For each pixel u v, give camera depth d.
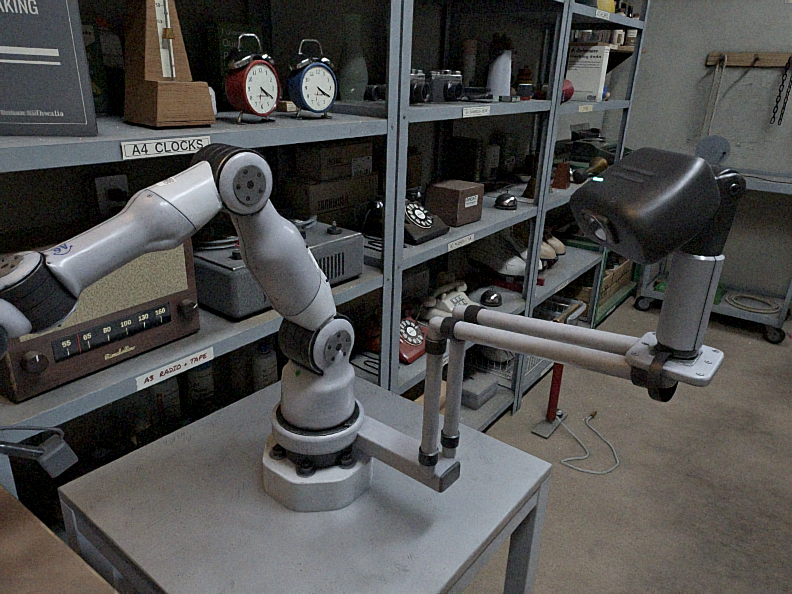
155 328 1.022
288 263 0.616
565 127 3.414
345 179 1.760
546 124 2.087
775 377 2.907
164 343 1.047
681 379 0.427
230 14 1.463
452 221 1.833
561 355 0.496
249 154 0.551
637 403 2.623
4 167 0.734
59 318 0.466
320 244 1.283
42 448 0.506
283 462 0.751
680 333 0.434
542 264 2.657
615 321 3.481
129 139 0.852
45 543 0.599
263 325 1.162
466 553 0.681
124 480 0.777
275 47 1.598
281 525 0.711
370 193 1.869
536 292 2.463
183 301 1.051
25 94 0.811
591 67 2.449
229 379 1.757
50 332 0.872
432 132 2.312
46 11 0.787
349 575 0.646
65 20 0.798
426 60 2.165
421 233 1.657
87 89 0.834
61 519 1.060
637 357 0.446
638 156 0.404
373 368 1.750
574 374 2.850
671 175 0.365
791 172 3.404
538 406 2.565
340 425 0.737
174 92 0.965
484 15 2.368
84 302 0.904
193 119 1.002
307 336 0.682
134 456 0.823
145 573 0.642
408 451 0.711
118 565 0.696
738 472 2.197
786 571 1.770
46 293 0.454
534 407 2.556
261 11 1.496
